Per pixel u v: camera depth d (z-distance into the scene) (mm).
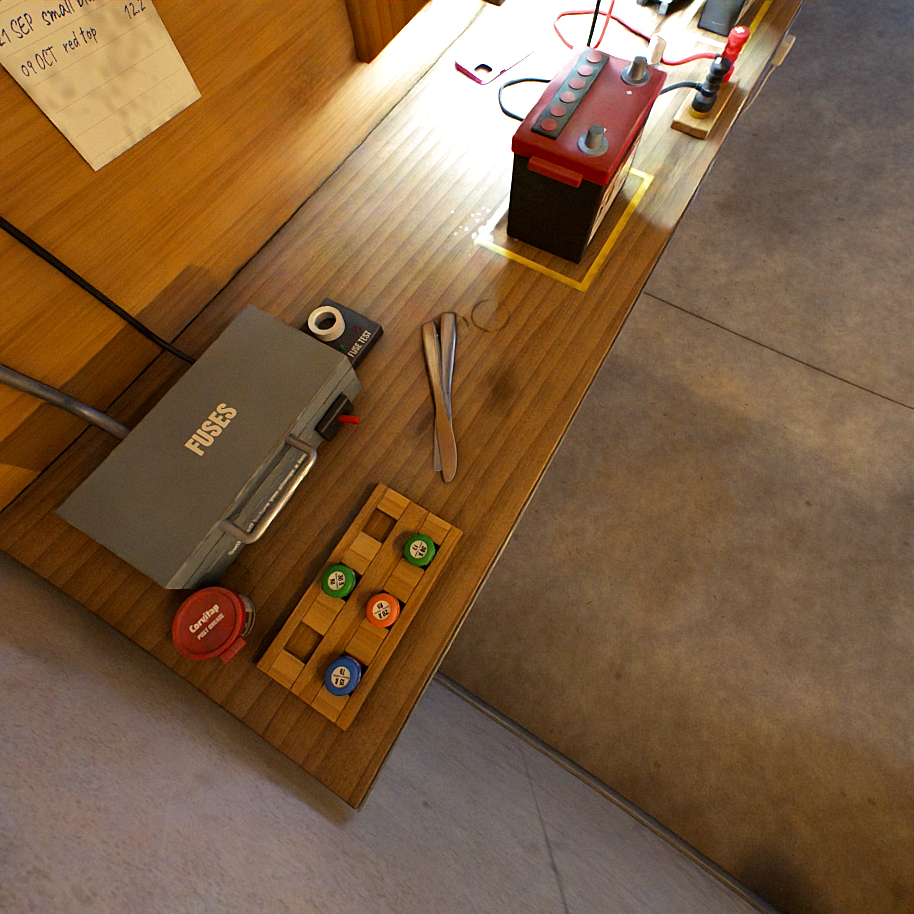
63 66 395
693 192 701
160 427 475
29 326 460
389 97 749
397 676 465
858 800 1171
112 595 494
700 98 713
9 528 521
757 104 2084
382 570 483
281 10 531
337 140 693
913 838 1149
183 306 596
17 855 266
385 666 468
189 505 446
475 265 651
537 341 606
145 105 454
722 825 1149
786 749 1205
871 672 1269
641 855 870
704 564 1368
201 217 559
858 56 2179
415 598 473
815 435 1515
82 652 455
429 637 478
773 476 1465
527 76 786
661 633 1301
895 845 1143
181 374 590
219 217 580
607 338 608
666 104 770
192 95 486
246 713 454
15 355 462
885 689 1255
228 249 614
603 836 836
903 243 1797
